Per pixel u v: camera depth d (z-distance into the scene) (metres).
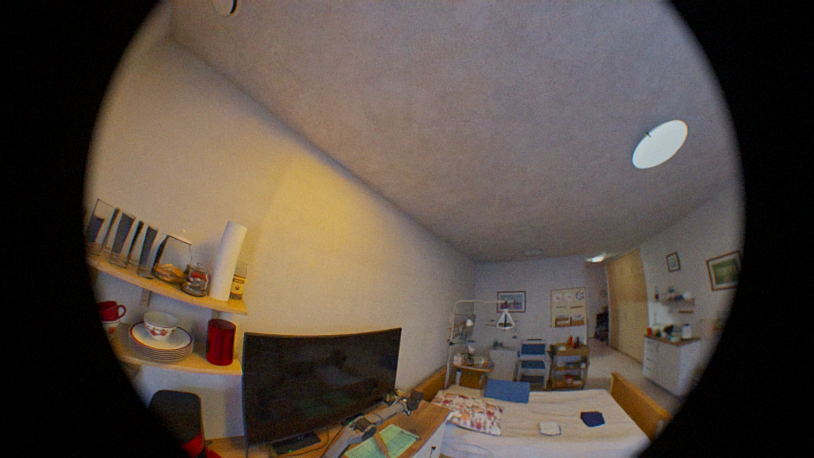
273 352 0.442
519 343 2.610
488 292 3.445
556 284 2.729
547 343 2.312
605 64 0.287
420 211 1.610
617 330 2.209
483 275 3.672
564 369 1.688
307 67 0.493
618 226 1.368
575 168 0.802
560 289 2.629
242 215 0.562
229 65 0.385
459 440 0.678
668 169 0.475
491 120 0.675
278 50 0.401
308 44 0.408
